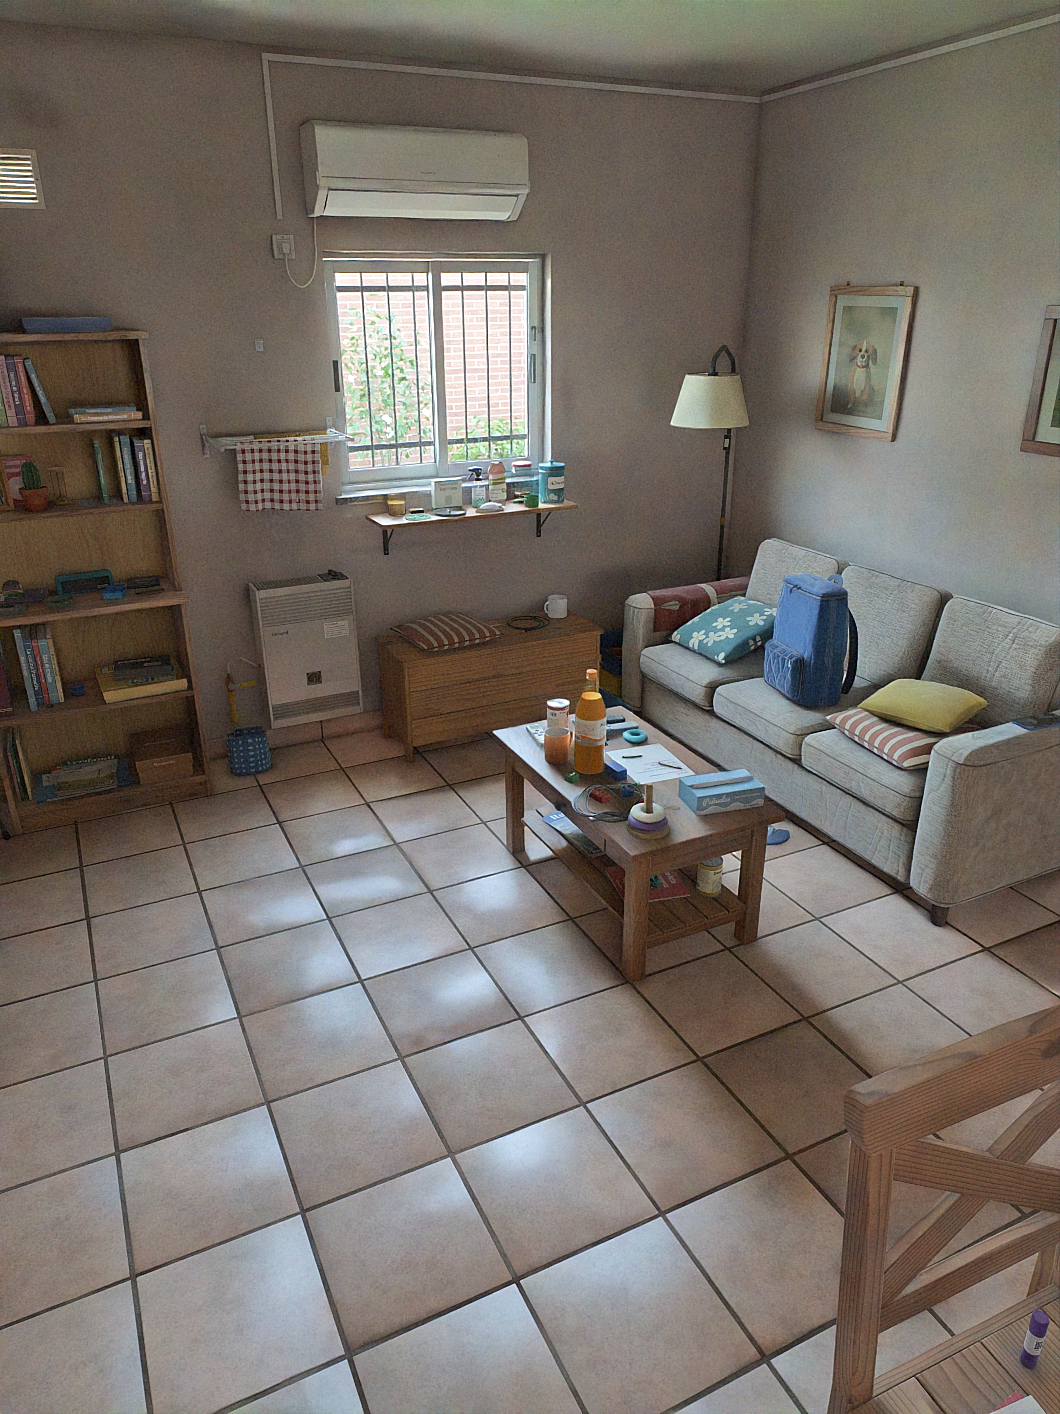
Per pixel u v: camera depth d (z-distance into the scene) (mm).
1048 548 3302
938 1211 1232
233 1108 2313
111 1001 2674
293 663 3944
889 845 3023
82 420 3269
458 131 3506
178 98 3247
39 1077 2416
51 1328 1820
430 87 3568
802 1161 2154
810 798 3326
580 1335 1797
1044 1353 1308
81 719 3787
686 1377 1725
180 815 3645
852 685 3641
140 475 3410
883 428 3843
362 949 2877
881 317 3756
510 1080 2387
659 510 4634
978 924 2959
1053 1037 1205
